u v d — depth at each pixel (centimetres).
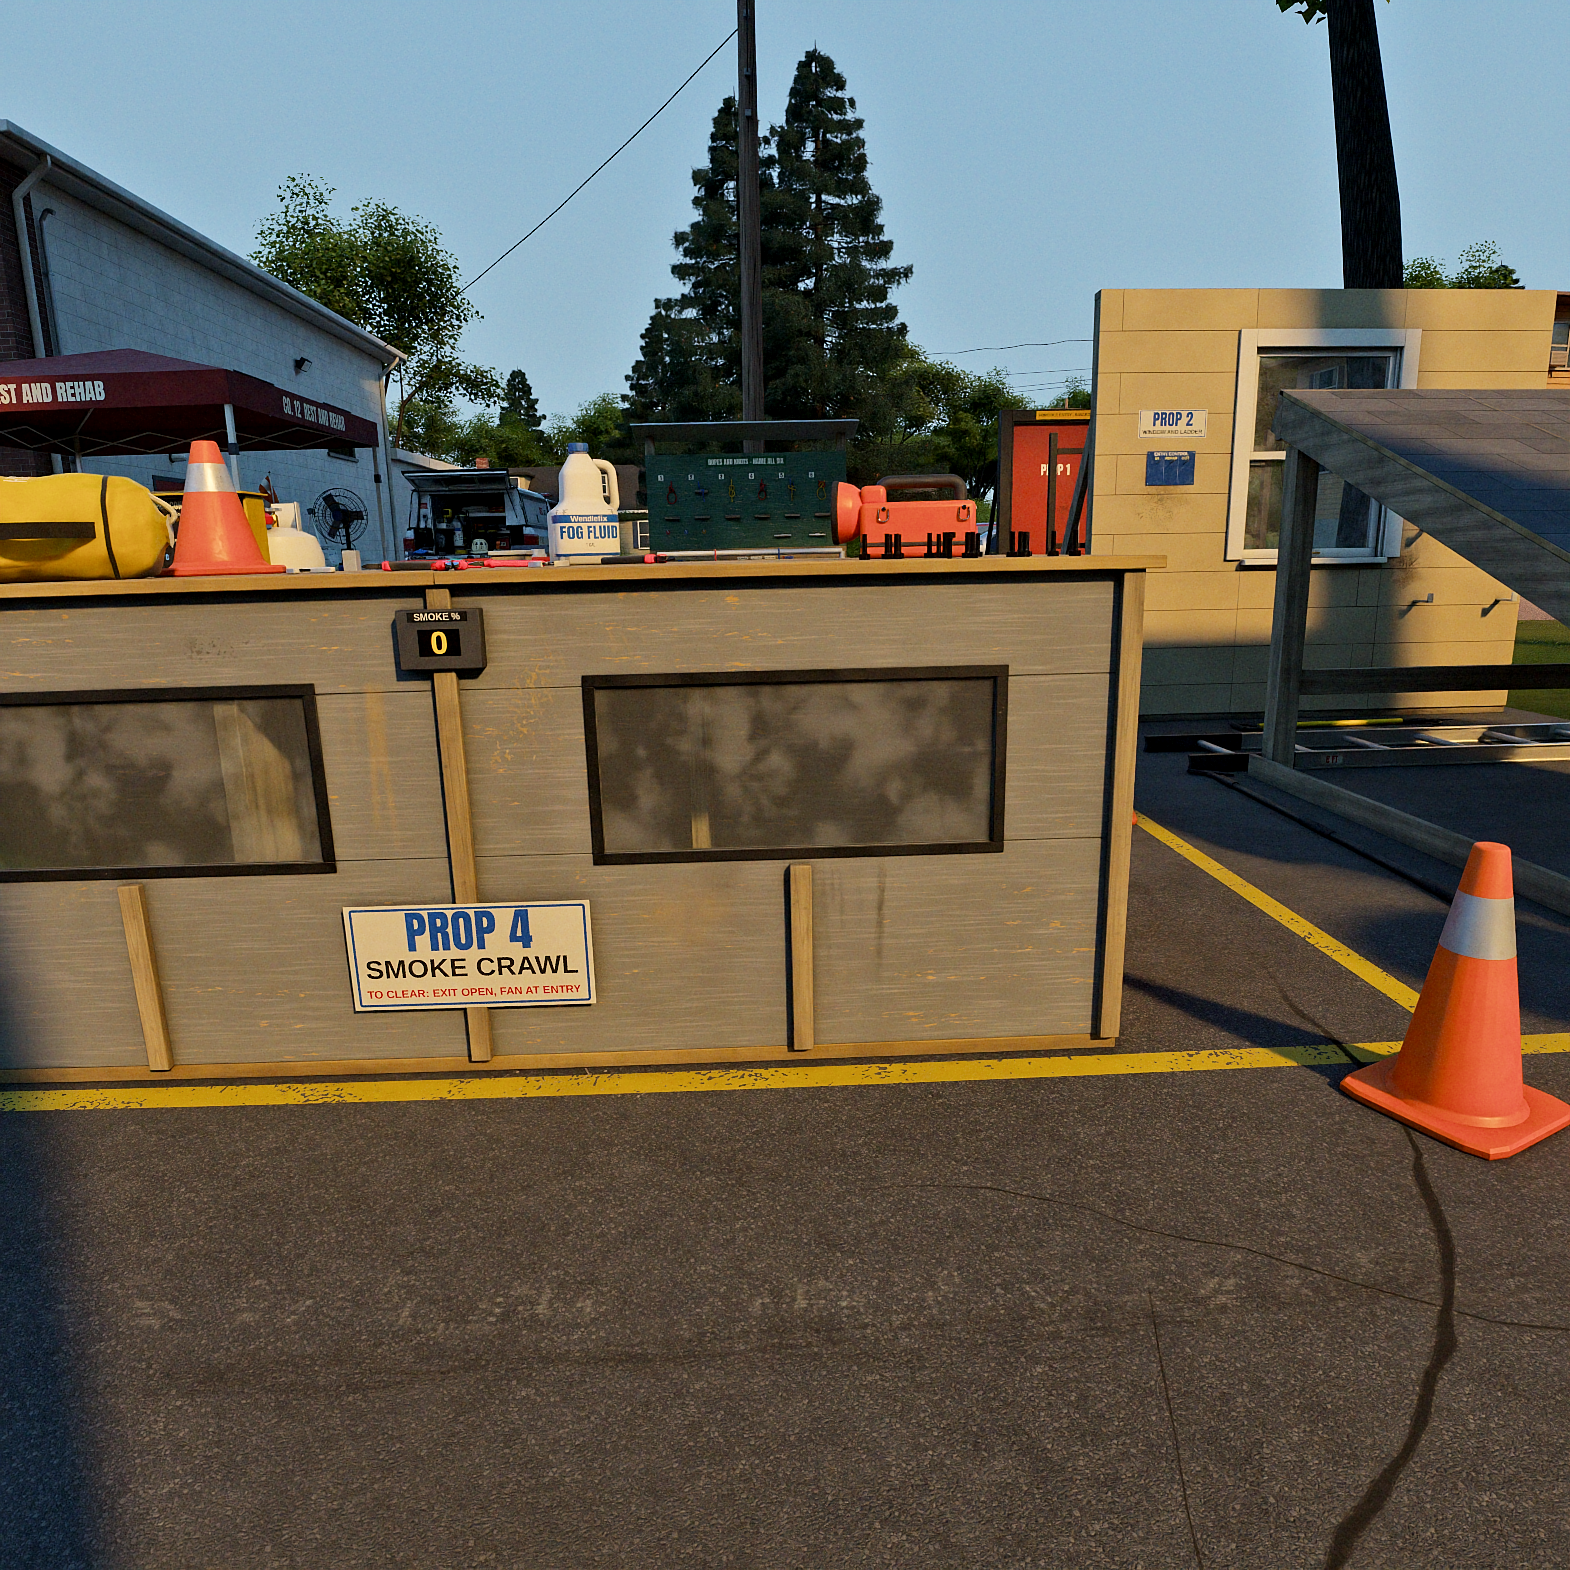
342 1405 113.2
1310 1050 188.3
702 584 170.2
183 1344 122.4
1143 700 543.3
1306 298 500.3
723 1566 94.0
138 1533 97.6
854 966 186.4
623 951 184.3
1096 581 172.3
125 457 1231.3
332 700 172.3
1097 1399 111.9
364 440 942.8
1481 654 544.0
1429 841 303.5
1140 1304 126.0
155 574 203.2
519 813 177.9
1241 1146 158.9
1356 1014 202.2
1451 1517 96.1
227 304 1491.0
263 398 740.1
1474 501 280.9
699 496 1001.7
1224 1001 209.9
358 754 174.6
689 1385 115.4
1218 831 334.6
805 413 3810.0
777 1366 117.9
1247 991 214.2
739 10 1318.5
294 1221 145.7
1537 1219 138.9
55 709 245.5
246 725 177.6
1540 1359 114.7
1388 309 502.7
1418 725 518.2
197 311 1405.5
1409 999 208.0
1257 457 519.6
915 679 263.9
